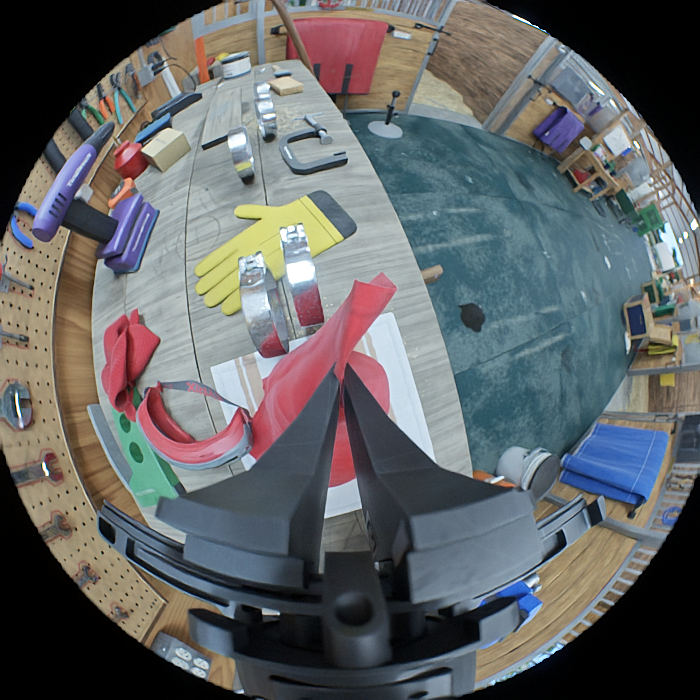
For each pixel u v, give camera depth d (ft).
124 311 0.816
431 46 1.724
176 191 0.904
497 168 5.054
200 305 0.881
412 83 3.375
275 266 0.917
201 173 0.935
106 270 0.802
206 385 0.818
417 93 5.105
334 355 0.360
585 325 4.906
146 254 0.855
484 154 5.073
